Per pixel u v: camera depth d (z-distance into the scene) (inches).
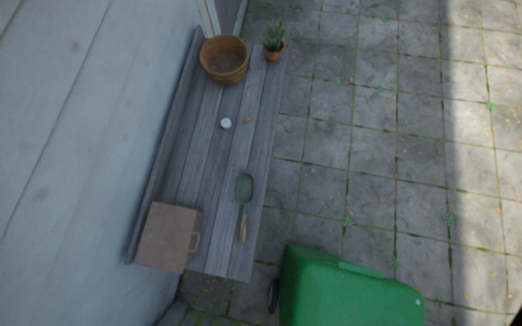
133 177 32.13
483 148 69.77
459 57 78.84
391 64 79.09
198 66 44.24
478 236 63.08
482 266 61.04
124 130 28.34
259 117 40.78
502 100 73.91
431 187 67.09
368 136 72.14
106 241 28.72
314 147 71.75
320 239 64.25
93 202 25.22
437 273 60.93
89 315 28.02
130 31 26.26
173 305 57.85
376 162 69.75
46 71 17.79
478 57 78.58
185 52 42.16
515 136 70.47
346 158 70.42
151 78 32.15
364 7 86.34
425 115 73.41
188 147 39.73
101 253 28.20
